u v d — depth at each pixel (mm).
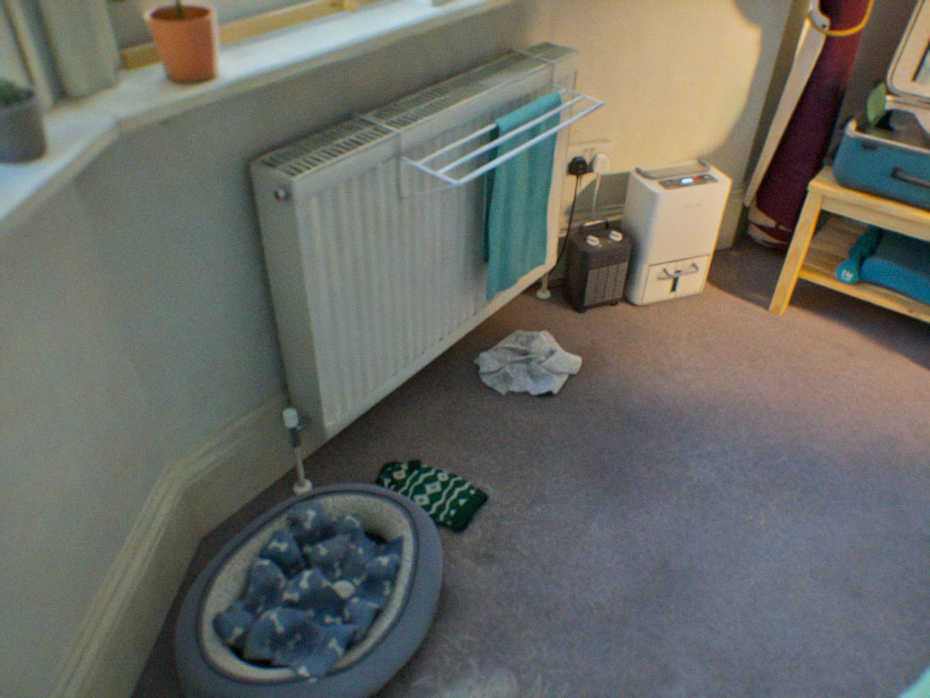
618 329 2160
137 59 1069
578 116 1579
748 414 1891
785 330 2173
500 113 1613
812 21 1982
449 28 1574
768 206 2335
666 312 2231
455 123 1490
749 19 2055
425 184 1494
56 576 1087
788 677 1350
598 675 1346
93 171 1078
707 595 1479
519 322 2177
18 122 810
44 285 1011
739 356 2074
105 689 1208
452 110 1471
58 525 1083
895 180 1862
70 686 1119
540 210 1808
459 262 1726
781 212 2307
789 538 1592
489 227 1650
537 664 1360
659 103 2121
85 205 1089
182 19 1028
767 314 2234
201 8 1058
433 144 1465
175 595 1454
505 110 1618
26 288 974
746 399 1935
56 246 1032
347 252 1386
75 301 1086
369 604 1322
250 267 1395
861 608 1464
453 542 1566
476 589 1479
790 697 1321
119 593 1244
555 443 1797
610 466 1743
